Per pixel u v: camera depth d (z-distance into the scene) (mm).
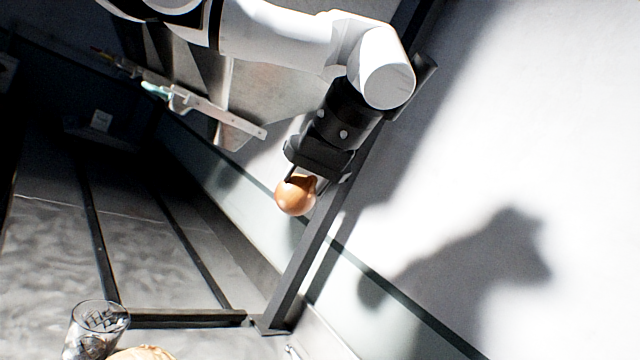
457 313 629
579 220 534
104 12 2191
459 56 758
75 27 2139
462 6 783
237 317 785
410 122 805
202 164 1510
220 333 735
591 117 557
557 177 571
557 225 554
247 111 725
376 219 802
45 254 698
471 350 596
